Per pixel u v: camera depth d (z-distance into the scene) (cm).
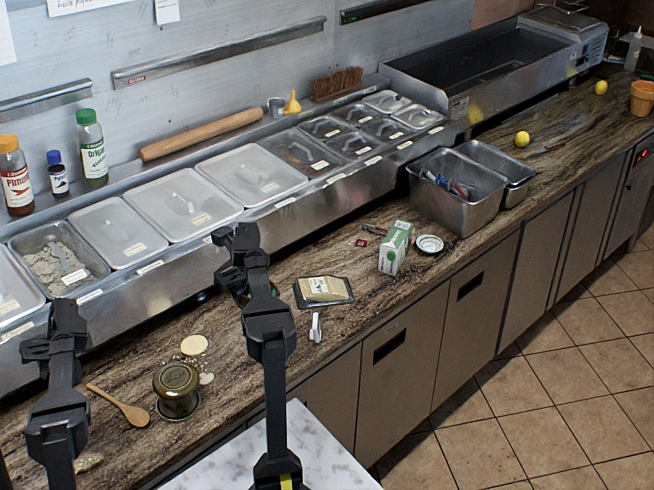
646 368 315.5
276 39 235.2
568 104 332.5
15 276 168.6
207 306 198.5
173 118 218.0
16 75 176.4
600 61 349.6
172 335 187.9
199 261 186.7
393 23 279.0
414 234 233.8
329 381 198.5
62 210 191.3
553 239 288.2
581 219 304.4
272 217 201.5
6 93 176.4
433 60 301.4
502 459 270.1
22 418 162.3
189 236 184.6
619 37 423.3
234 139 228.1
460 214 228.7
